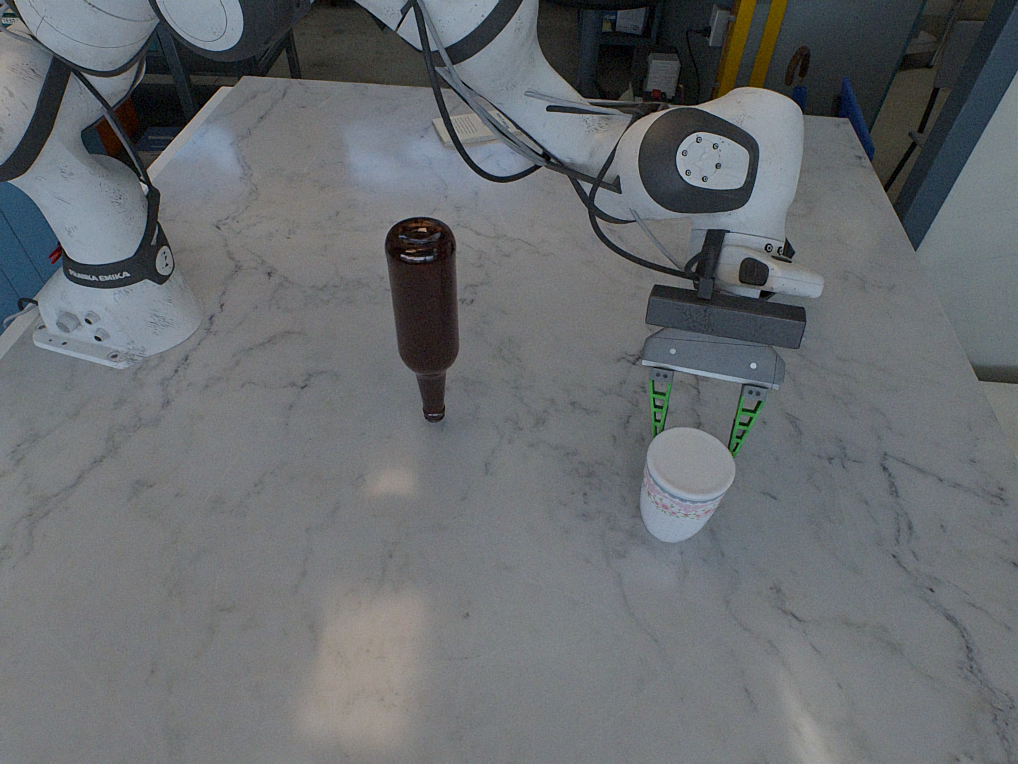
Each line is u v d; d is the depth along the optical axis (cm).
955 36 210.2
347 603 67.6
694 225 65.7
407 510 74.9
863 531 74.2
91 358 88.7
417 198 116.7
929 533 74.1
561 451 80.8
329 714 60.5
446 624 66.3
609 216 70.1
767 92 60.2
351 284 100.8
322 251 106.1
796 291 59.1
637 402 86.2
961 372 91.0
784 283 58.2
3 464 77.9
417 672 63.2
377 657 64.0
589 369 90.0
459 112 138.3
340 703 61.2
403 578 69.5
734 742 59.5
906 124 331.6
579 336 94.2
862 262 107.0
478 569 70.3
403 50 378.4
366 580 69.3
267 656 63.8
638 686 62.7
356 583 69.0
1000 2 106.5
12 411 83.2
